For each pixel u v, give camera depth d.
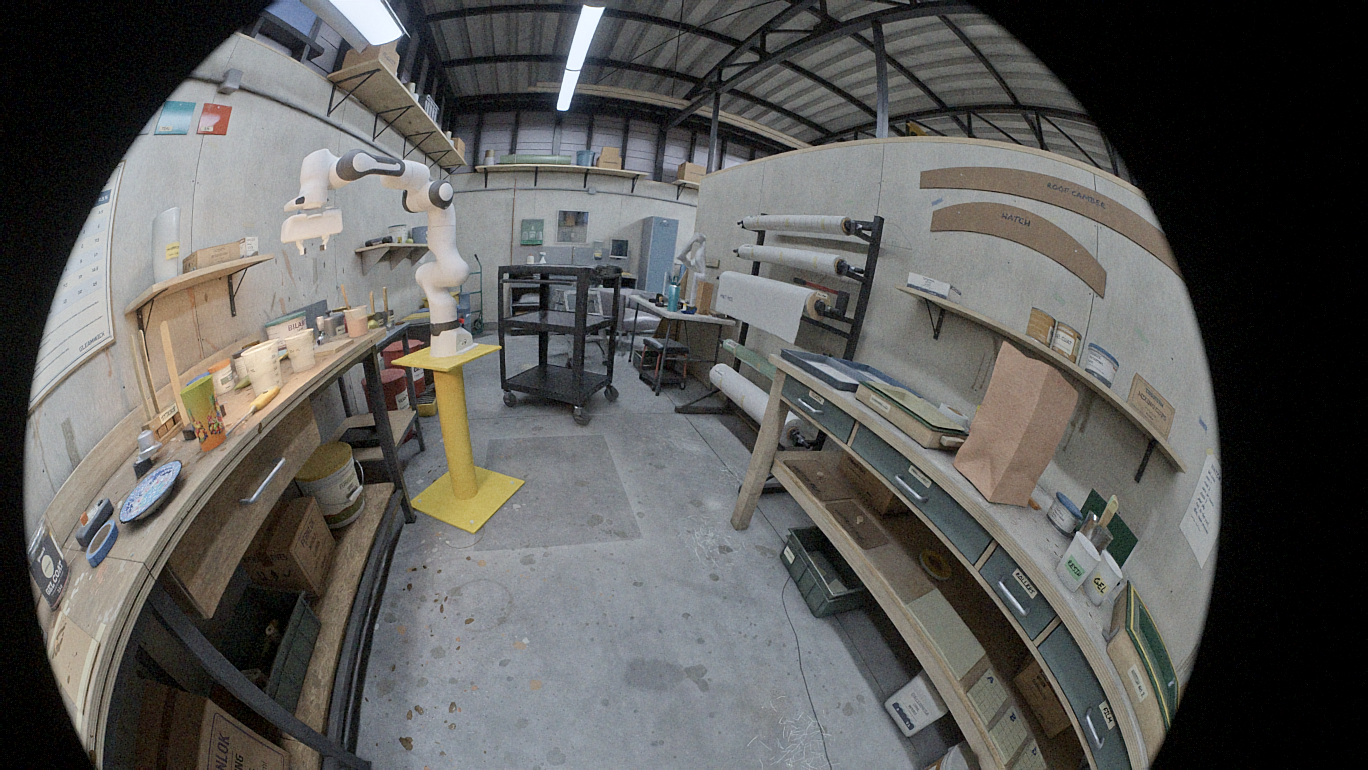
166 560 0.213
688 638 1.226
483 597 1.282
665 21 1.306
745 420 2.838
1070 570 0.325
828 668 1.117
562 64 2.133
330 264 1.400
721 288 2.183
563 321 2.308
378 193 1.712
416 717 0.858
